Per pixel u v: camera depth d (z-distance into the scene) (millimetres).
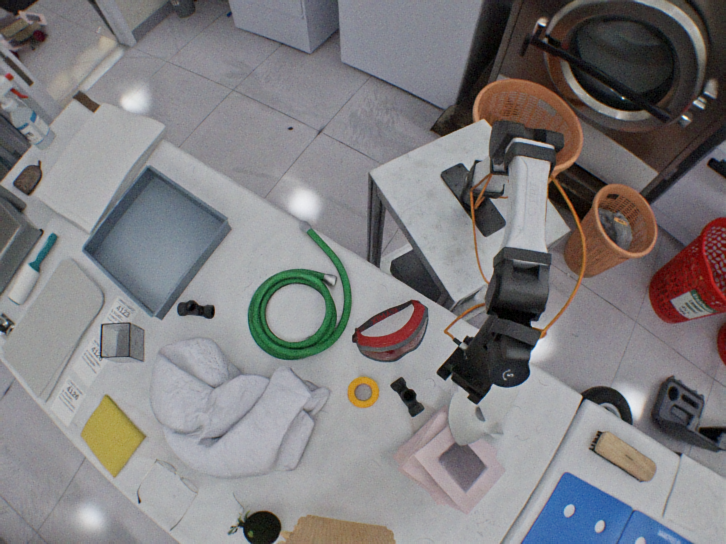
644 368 1716
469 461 760
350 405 872
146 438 841
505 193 1050
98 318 924
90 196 986
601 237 1482
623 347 1750
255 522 738
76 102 1146
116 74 2277
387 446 846
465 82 1937
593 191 1839
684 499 777
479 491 726
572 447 837
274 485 818
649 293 1823
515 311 596
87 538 1464
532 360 1740
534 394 876
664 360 1725
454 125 1964
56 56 2376
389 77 2113
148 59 2305
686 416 1603
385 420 863
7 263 907
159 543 1478
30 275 912
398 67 2009
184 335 915
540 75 1549
